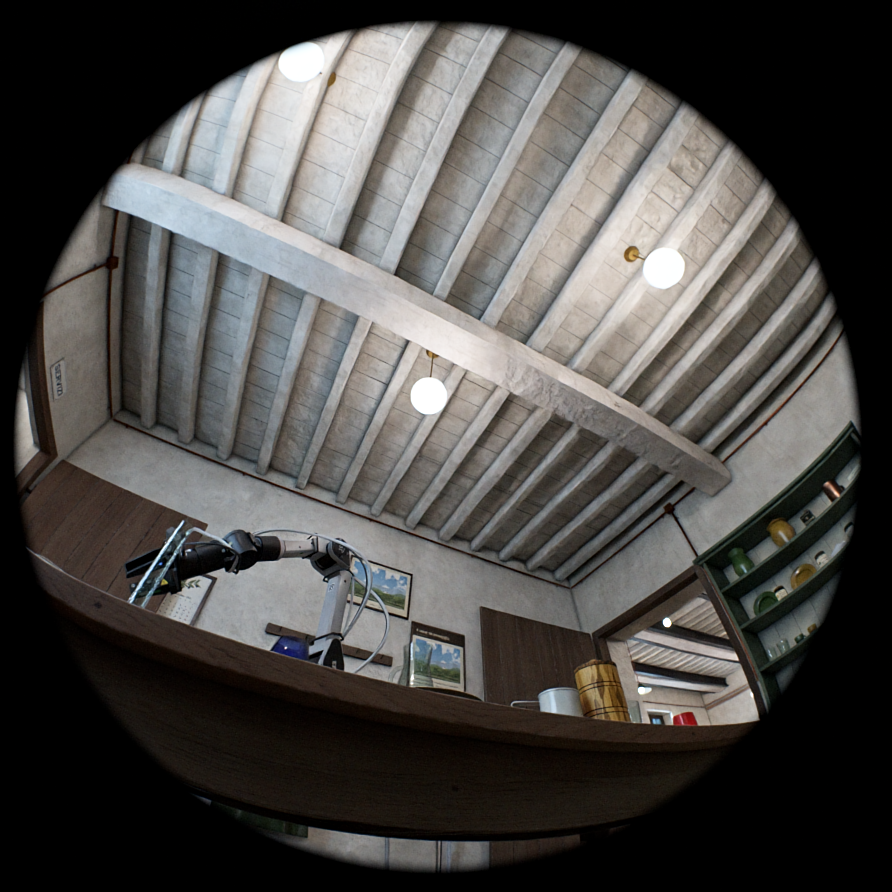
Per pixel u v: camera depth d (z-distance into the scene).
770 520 2.076
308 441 2.908
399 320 1.979
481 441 2.855
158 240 1.923
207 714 0.376
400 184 1.862
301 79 1.269
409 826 0.379
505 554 3.531
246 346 2.328
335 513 3.077
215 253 2.032
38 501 1.804
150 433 2.743
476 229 1.903
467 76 1.481
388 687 0.448
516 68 1.510
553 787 0.484
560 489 3.130
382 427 2.806
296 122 1.603
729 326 2.130
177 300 2.248
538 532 3.469
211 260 2.024
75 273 1.669
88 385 2.220
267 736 0.390
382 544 3.072
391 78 1.492
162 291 2.180
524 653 2.749
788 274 1.983
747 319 2.191
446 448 2.914
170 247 2.045
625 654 3.256
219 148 1.733
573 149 1.725
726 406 2.589
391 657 2.393
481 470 3.035
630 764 0.560
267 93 1.578
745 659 1.985
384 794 0.397
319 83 1.496
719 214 1.841
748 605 2.112
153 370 2.476
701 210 1.758
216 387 2.635
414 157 1.783
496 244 2.032
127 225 1.928
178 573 0.679
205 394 2.674
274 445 2.876
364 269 1.892
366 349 2.435
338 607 0.874
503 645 2.728
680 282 2.092
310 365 2.516
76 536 1.838
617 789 0.514
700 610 6.435
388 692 0.443
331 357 2.476
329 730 0.427
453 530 3.329
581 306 2.221
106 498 2.092
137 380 2.607
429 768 0.442
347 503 3.215
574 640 3.046
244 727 0.386
